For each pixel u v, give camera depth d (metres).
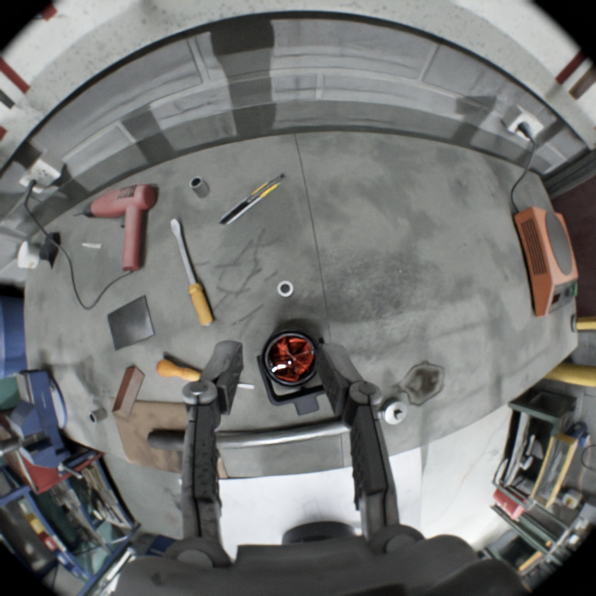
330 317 0.338
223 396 0.067
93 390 0.324
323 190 0.364
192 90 0.235
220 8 0.082
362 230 0.354
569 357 0.690
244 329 0.337
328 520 0.328
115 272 0.354
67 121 0.161
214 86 0.240
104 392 0.324
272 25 0.140
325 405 0.321
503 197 0.365
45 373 0.298
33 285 0.359
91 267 0.357
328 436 0.314
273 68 0.223
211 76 0.216
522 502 0.509
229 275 0.348
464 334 0.329
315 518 0.330
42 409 0.251
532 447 0.843
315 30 0.152
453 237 0.351
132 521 0.966
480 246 0.349
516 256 0.346
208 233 0.358
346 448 0.310
